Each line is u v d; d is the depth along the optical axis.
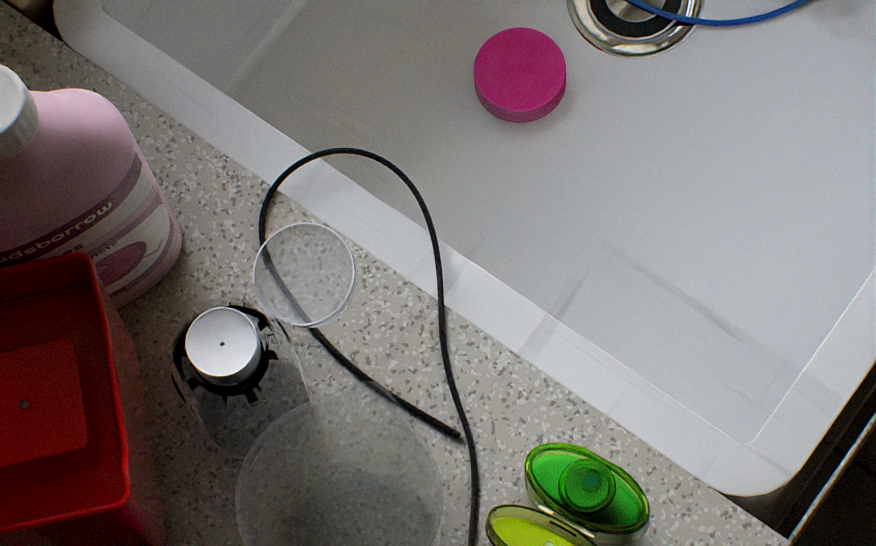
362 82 1.466
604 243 1.422
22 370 1.047
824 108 1.441
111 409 1.061
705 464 1.141
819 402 1.148
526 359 1.164
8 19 1.230
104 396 1.064
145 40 1.233
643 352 1.399
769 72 1.451
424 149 1.449
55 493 1.050
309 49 1.475
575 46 1.465
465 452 1.140
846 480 2.043
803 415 1.146
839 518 2.033
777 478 1.137
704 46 1.459
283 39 1.479
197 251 1.182
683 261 1.415
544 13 1.473
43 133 0.990
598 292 1.412
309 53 1.474
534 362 1.163
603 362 1.161
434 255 1.170
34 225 1.026
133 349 1.146
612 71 1.458
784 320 1.400
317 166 1.203
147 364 1.165
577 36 1.467
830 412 1.146
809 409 1.147
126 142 1.035
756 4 1.466
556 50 1.444
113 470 1.052
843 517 2.033
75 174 1.016
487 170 1.442
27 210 1.016
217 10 1.385
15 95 0.958
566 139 1.445
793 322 1.399
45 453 1.034
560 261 1.420
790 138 1.436
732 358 1.394
